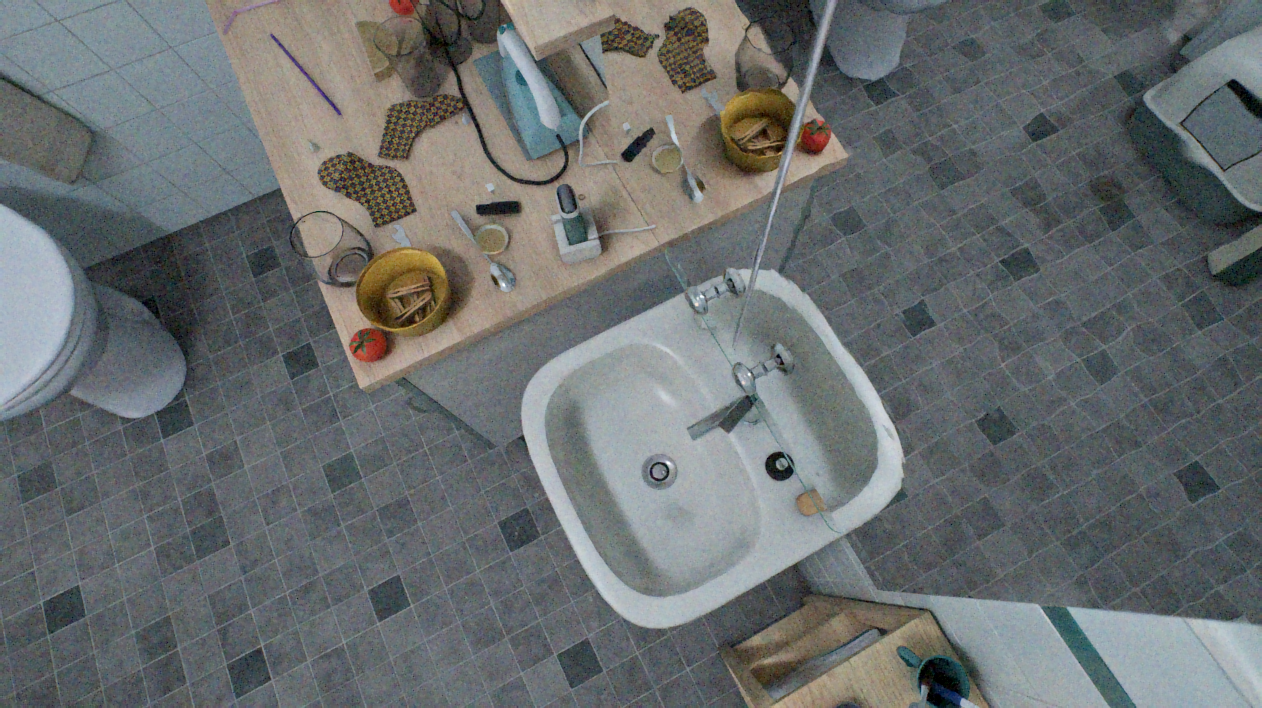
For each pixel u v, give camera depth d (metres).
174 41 1.694
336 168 1.223
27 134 1.628
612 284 1.248
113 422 1.995
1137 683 0.588
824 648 1.294
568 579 1.831
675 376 1.215
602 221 1.182
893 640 0.969
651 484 1.212
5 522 1.901
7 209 1.587
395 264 1.118
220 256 2.178
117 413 1.946
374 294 1.112
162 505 1.911
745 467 1.091
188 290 2.140
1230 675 0.434
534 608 1.808
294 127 1.257
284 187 1.213
